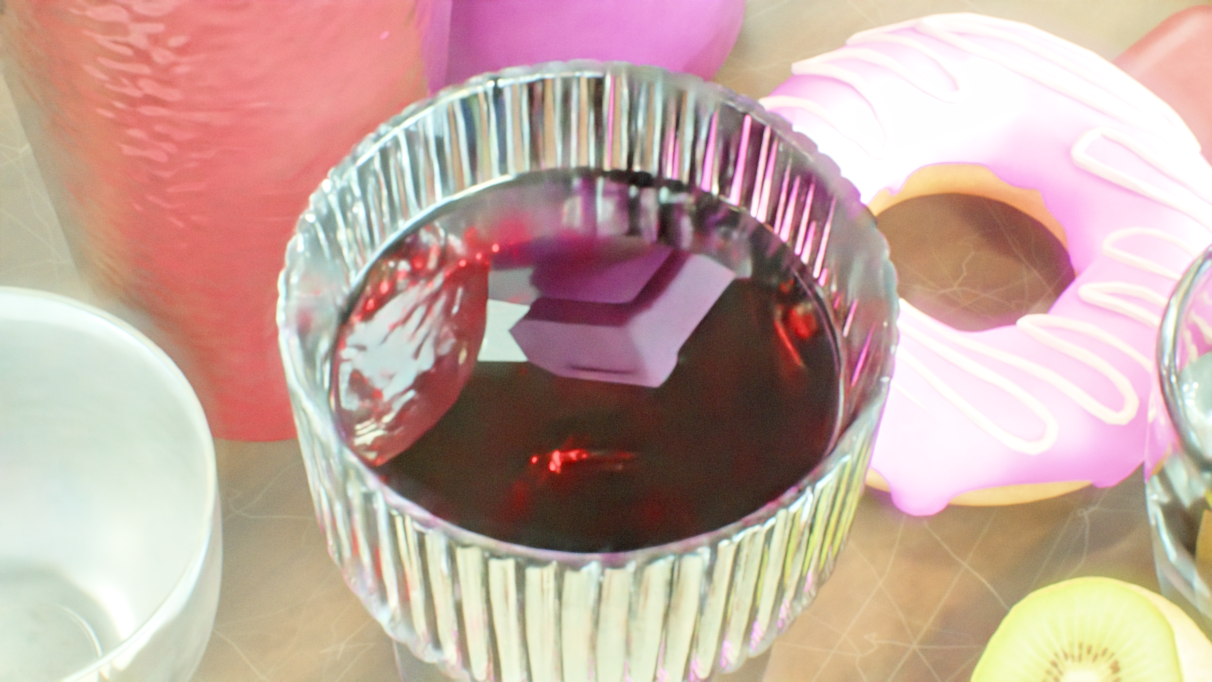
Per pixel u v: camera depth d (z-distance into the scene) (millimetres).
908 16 620
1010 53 570
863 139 560
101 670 466
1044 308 581
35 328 511
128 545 538
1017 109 566
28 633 538
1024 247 589
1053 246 589
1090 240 557
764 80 610
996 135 568
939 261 586
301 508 554
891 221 592
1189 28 975
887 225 591
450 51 578
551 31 565
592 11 561
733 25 602
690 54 588
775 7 621
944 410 528
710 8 582
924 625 542
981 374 529
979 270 585
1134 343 535
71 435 532
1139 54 970
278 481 557
